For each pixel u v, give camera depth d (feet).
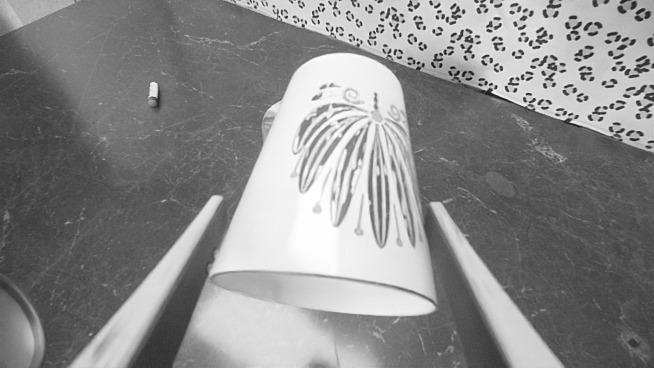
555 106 2.010
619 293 1.434
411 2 2.049
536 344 0.234
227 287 0.497
